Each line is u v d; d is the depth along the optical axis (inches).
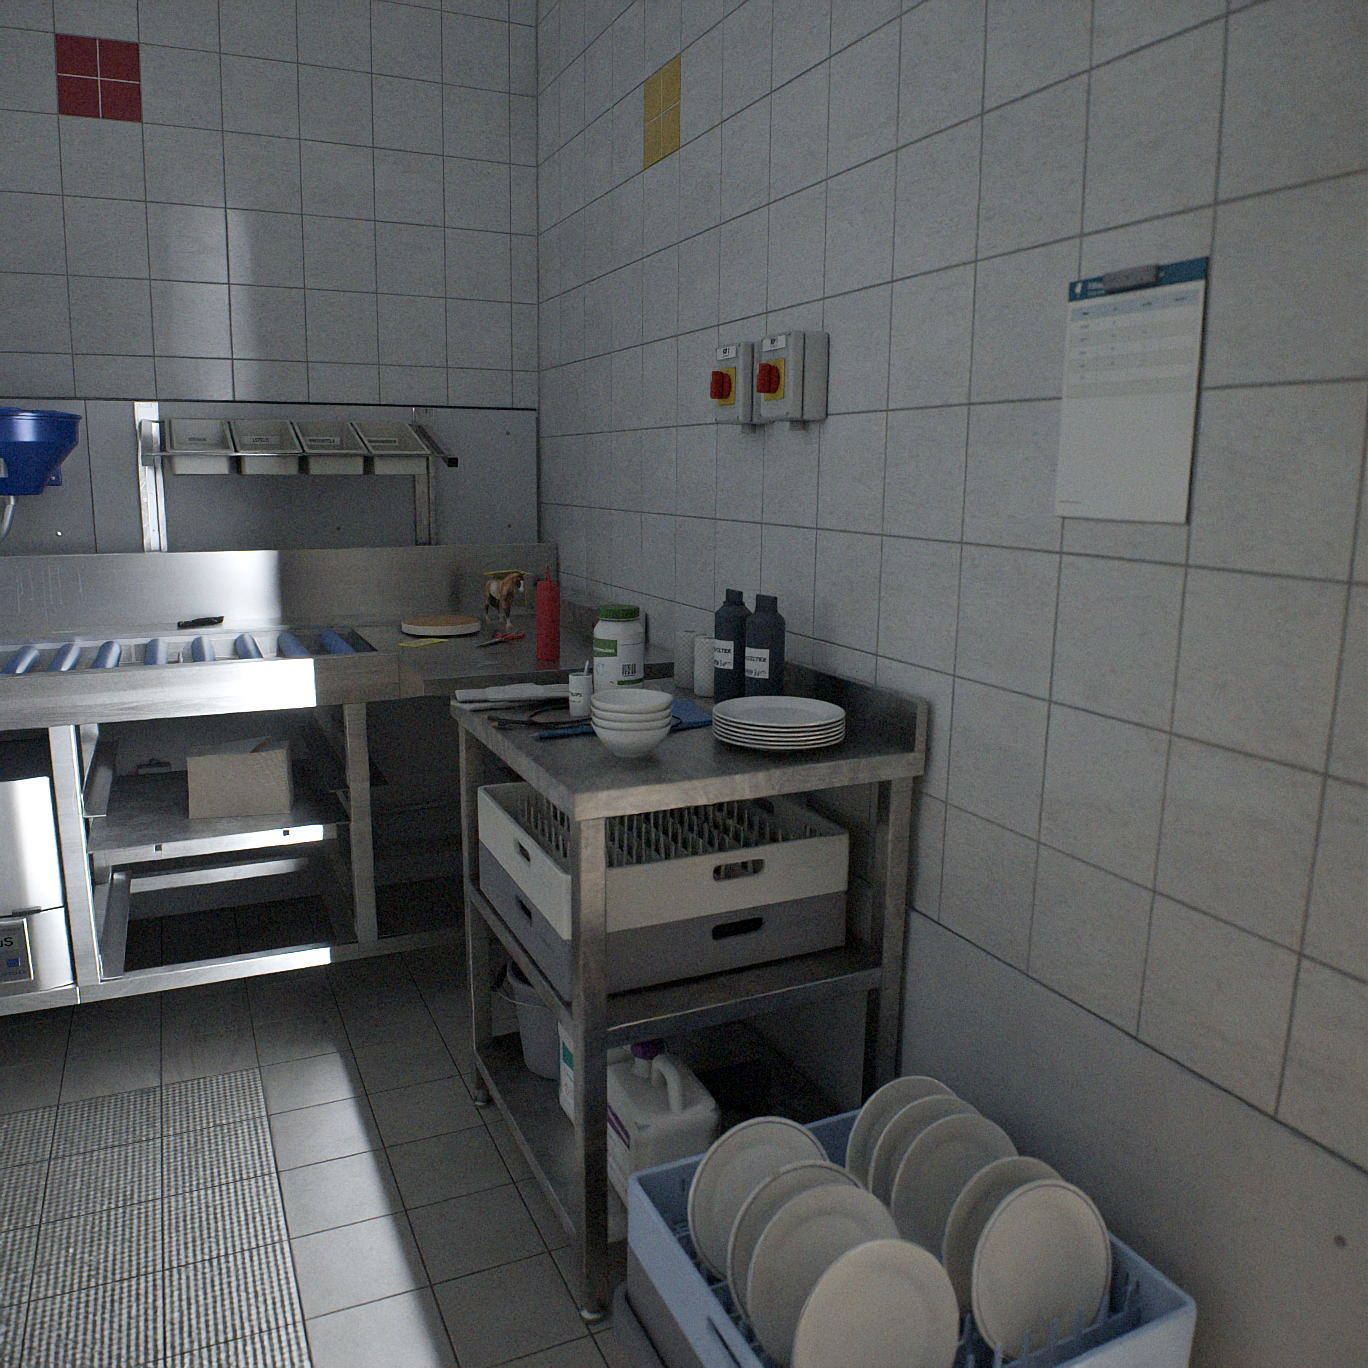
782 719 66.52
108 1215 71.87
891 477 67.97
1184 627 48.74
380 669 92.61
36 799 83.66
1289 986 44.96
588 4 107.38
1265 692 45.18
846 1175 50.63
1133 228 49.47
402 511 125.12
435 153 119.89
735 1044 85.85
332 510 121.74
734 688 76.51
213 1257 68.36
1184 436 47.72
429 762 131.86
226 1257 68.38
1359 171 39.63
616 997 63.94
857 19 67.25
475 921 82.64
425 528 126.30
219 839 89.61
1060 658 55.94
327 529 121.88
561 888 61.87
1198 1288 49.51
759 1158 53.35
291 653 98.15
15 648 99.11
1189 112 46.10
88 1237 69.61
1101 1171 54.88
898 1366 44.55
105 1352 60.13
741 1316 48.77
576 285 115.88
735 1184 52.64
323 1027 98.14
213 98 109.42
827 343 72.87
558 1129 74.23
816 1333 43.14
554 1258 69.25
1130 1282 49.39
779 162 77.04
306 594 115.49
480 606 123.98
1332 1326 43.19
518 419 129.02
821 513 75.60
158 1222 71.41
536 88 123.19
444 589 121.84
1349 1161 42.86
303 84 112.81
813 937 69.73
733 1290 47.45
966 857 63.97
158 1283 65.80
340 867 115.04
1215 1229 48.49
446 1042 96.01
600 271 109.40
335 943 96.41
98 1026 97.06
